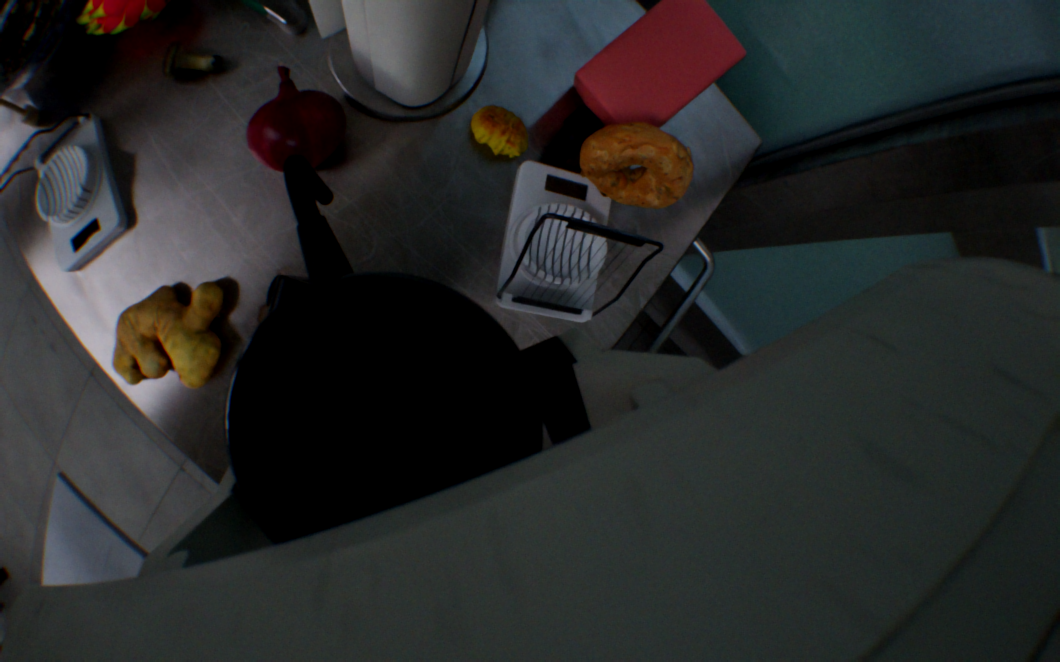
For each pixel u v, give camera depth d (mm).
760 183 539
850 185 423
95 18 232
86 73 279
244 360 66
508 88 392
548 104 402
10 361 841
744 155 461
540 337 409
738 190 585
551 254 384
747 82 1454
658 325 1387
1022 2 1112
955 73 1805
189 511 1047
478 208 391
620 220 425
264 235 346
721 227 690
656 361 74
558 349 92
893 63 1729
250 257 343
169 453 1032
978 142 250
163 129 314
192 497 1051
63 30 237
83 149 263
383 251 372
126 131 302
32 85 252
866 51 1660
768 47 1482
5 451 814
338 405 70
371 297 71
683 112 439
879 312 50
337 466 70
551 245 385
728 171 455
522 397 78
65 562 264
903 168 347
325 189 123
